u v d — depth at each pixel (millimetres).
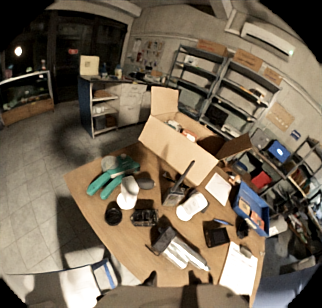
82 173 421
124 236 316
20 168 879
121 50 2456
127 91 1525
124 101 1619
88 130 1643
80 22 1117
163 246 292
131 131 2088
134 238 321
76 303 162
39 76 1177
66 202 906
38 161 1051
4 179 688
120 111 1698
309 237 1025
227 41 1191
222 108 1914
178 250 300
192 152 469
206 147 724
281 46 588
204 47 1249
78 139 1539
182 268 264
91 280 239
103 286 551
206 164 449
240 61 1066
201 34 1362
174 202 415
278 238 1220
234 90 1609
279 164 1541
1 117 925
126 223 348
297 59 567
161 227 342
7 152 891
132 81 1476
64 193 955
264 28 633
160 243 296
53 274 198
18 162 907
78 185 381
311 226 1114
